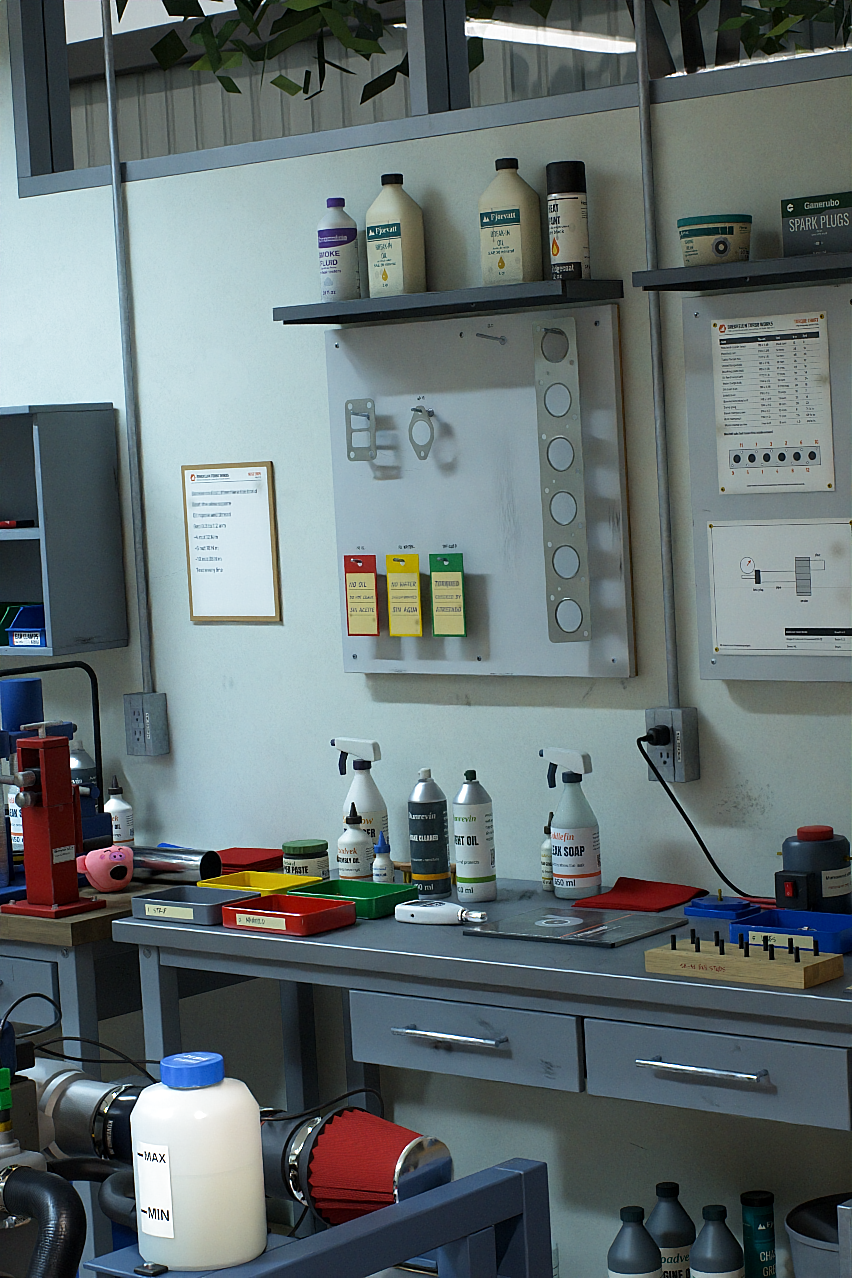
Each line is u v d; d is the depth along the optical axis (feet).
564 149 14.872
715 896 14.579
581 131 14.787
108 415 17.282
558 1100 15.509
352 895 15.051
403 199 15.368
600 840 15.144
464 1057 13.427
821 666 13.957
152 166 16.944
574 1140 15.459
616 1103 15.239
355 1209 8.374
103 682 17.660
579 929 13.714
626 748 14.970
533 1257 8.394
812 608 13.955
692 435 14.345
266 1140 8.605
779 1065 12.214
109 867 15.738
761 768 14.405
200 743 17.130
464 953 13.374
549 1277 8.457
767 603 14.130
